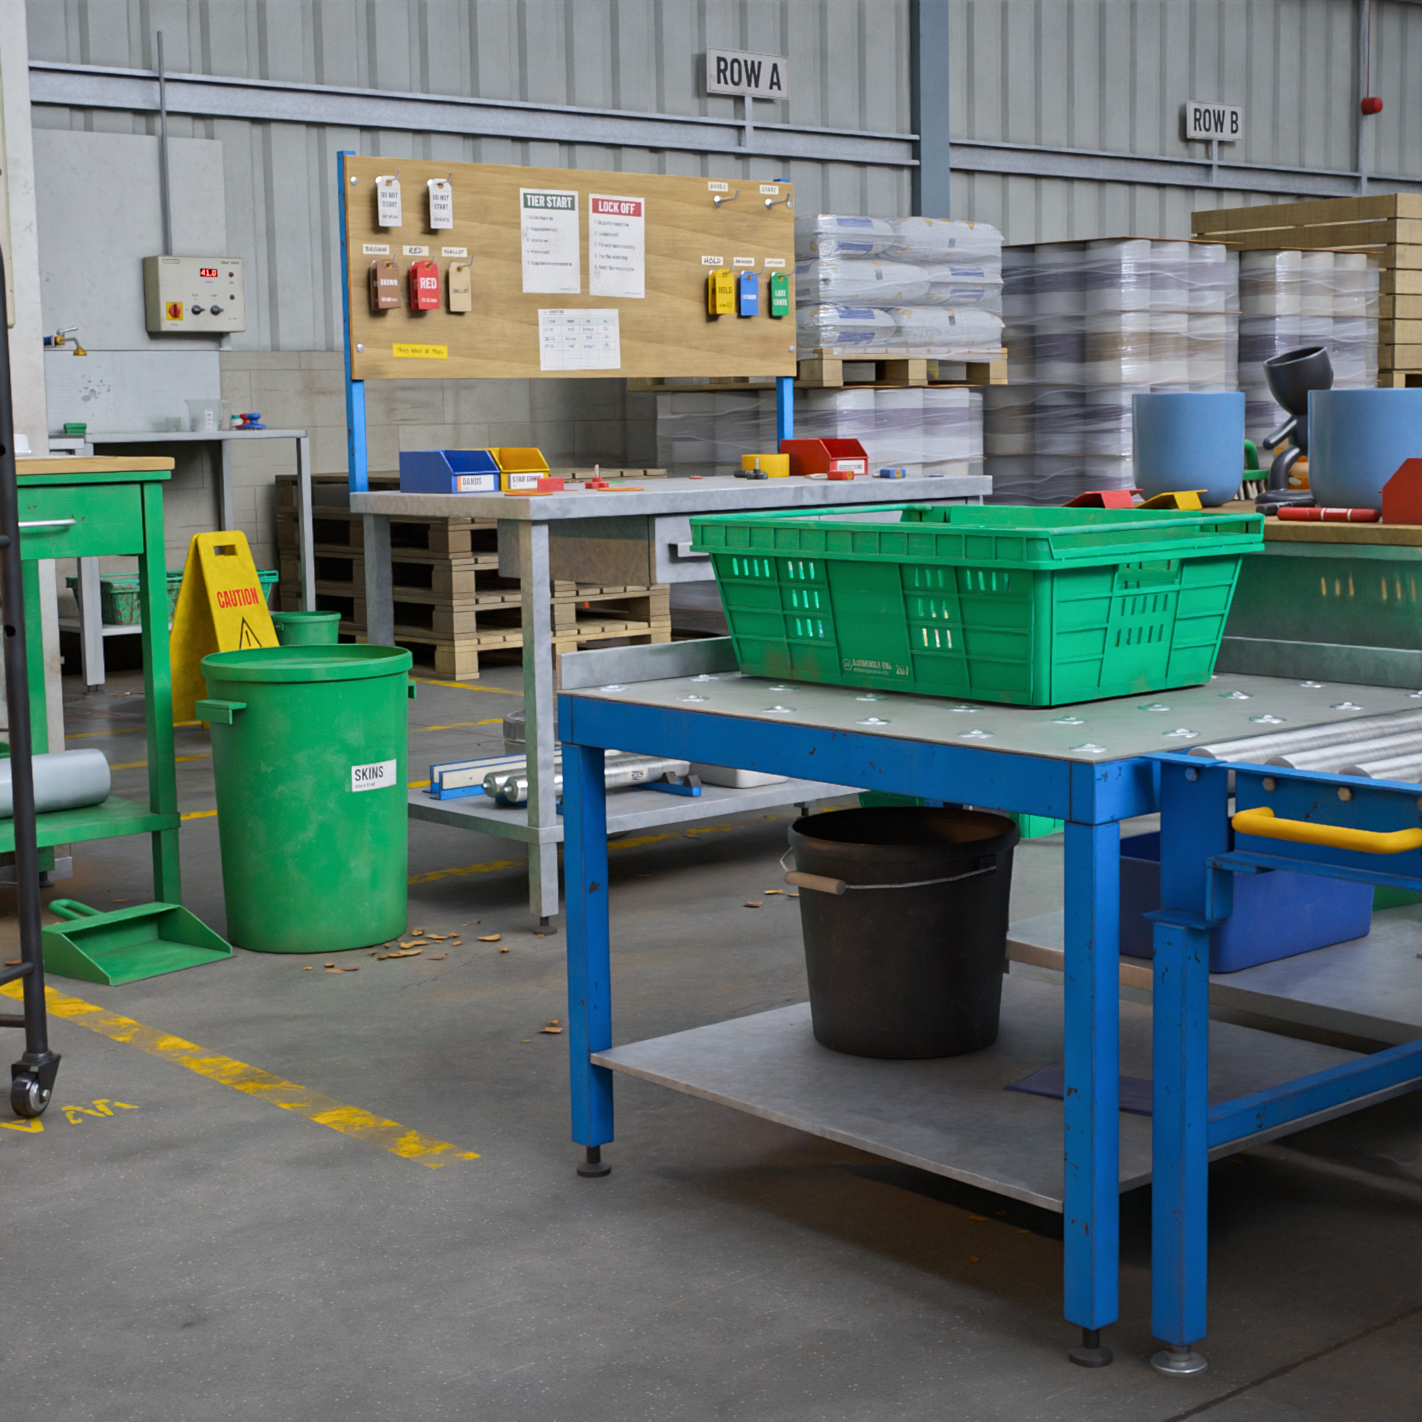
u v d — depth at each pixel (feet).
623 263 16.637
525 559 14.086
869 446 29.931
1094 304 32.019
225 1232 9.232
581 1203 9.493
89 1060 11.736
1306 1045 9.640
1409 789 6.858
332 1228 9.255
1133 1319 8.194
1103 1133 7.703
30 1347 8.125
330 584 29.855
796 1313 8.304
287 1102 10.959
